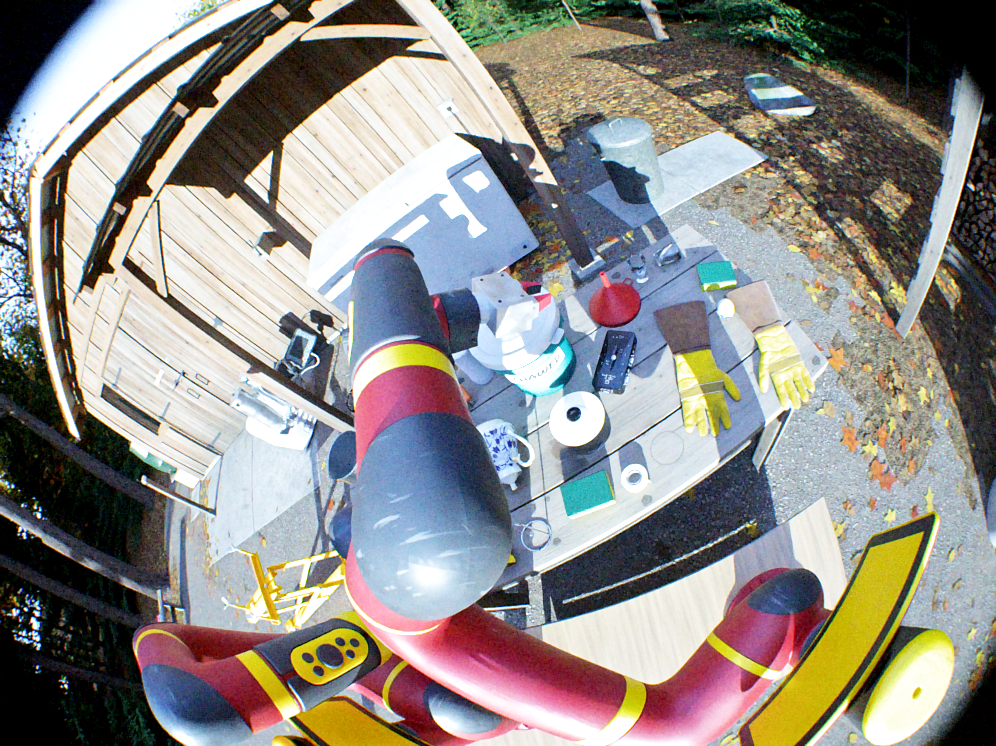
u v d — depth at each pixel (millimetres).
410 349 292
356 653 319
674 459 732
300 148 1834
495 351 818
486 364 817
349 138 1952
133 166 577
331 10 633
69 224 838
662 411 791
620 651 611
